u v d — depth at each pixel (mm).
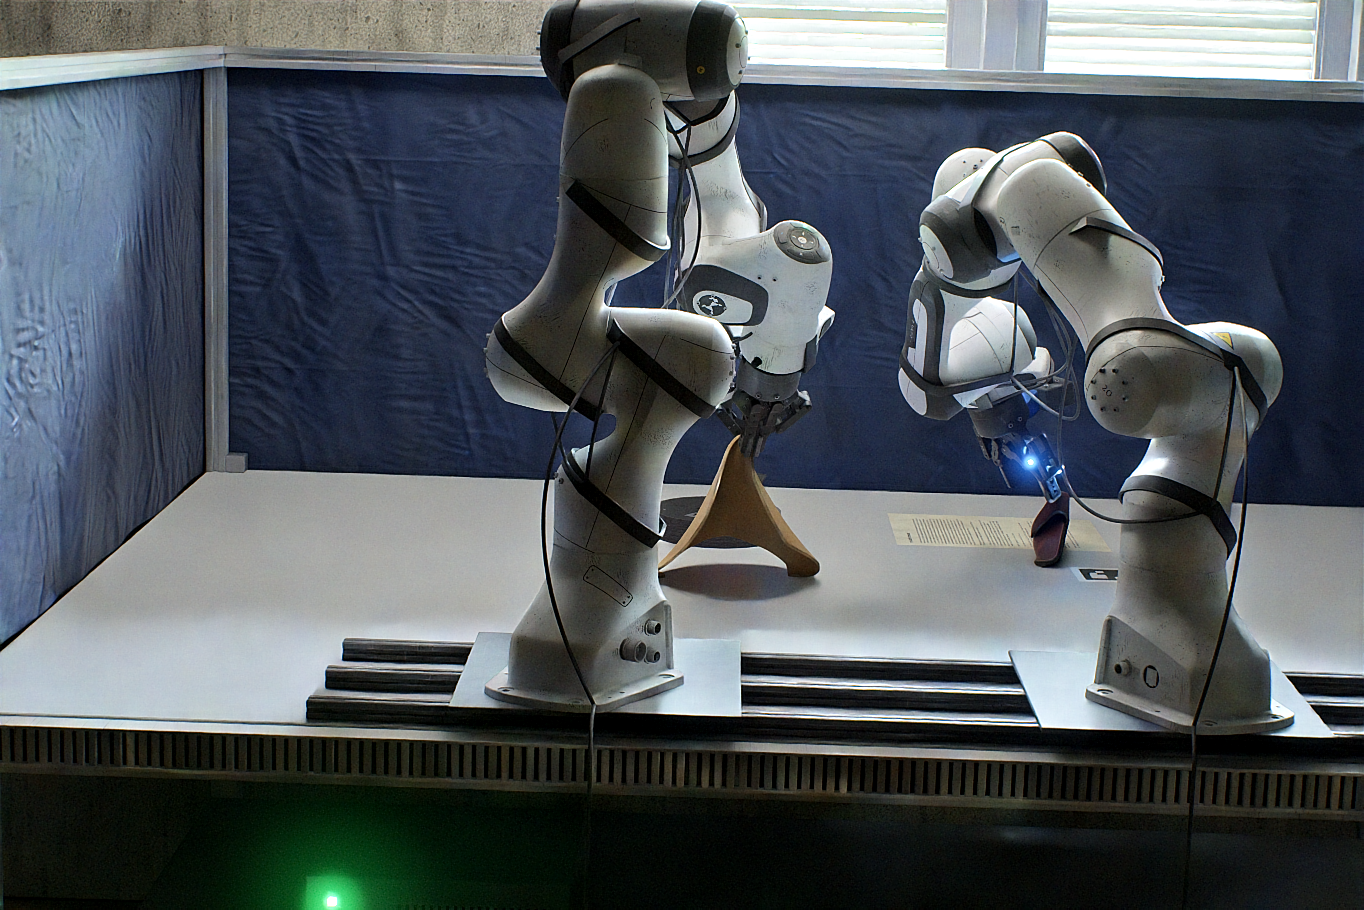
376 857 3027
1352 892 3472
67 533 2913
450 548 3199
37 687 2501
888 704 2521
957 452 3668
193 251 3561
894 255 3618
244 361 3662
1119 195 3594
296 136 3603
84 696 2475
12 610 2697
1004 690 2529
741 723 2414
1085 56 3826
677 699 2437
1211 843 3662
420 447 3685
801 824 3690
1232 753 2402
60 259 2844
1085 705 2461
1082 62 3819
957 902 3385
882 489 3685
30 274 2715
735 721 2386
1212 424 2446
